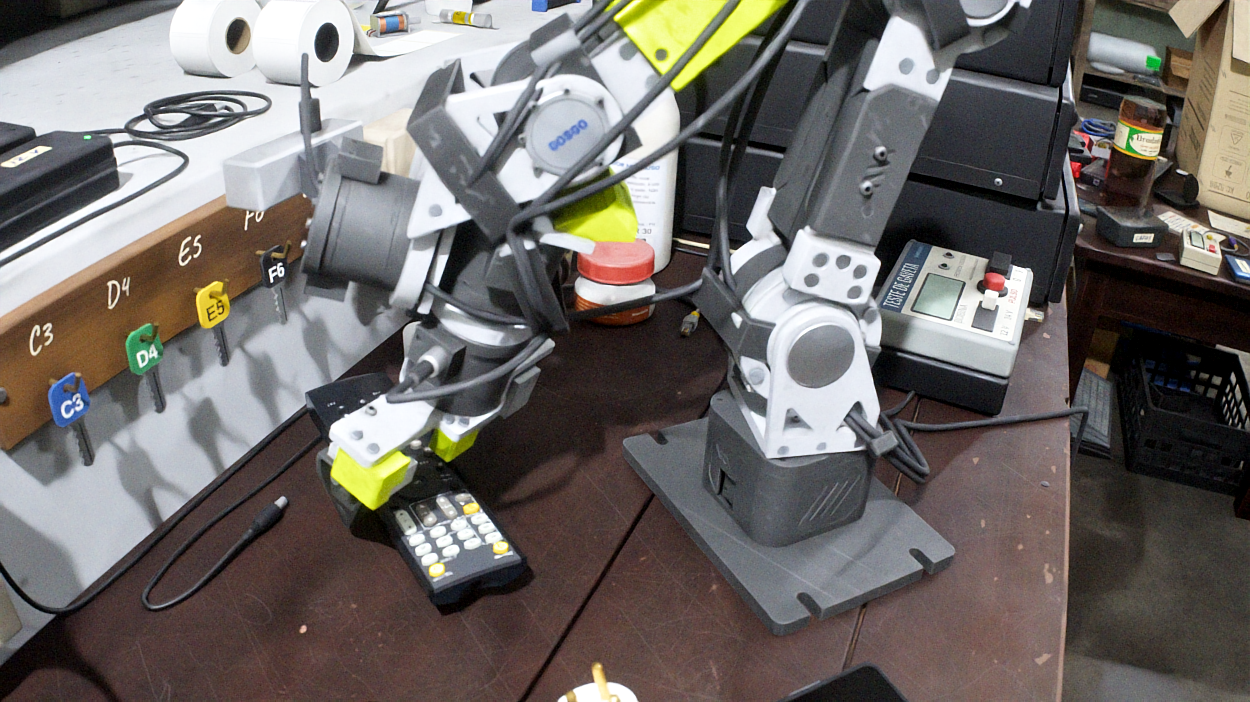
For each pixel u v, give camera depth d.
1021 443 0.648
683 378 0.707
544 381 0.696
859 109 0.431
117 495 0.514
